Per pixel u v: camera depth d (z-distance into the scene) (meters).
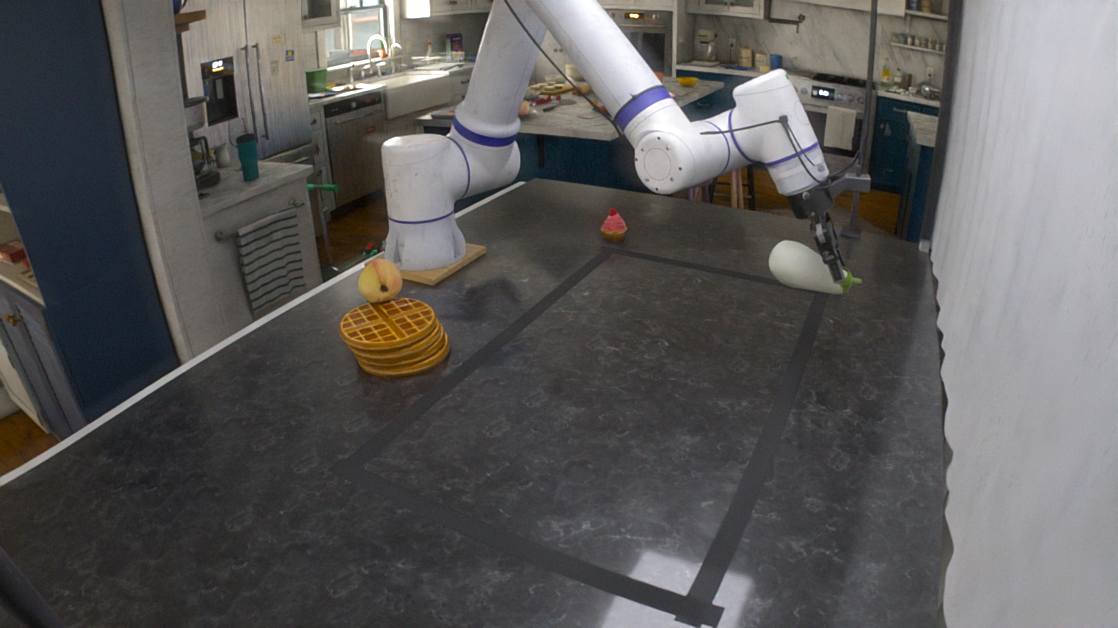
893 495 0.787
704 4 5.466
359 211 4.747
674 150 0.918
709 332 1.211
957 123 1.298
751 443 0.913
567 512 0.801
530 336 1.209
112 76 1.522
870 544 0.712
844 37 5.242
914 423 0.926
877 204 4.869
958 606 0.563
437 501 0.818
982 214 0.909
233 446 0.904
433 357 1.110
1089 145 0.466
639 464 0.882
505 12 1.223
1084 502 0.345
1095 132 0.457
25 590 0.322
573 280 1.427
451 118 3.120
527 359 1.136
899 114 4.806
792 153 0.951
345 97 4.274
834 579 0.670
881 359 1.105
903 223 3.677
